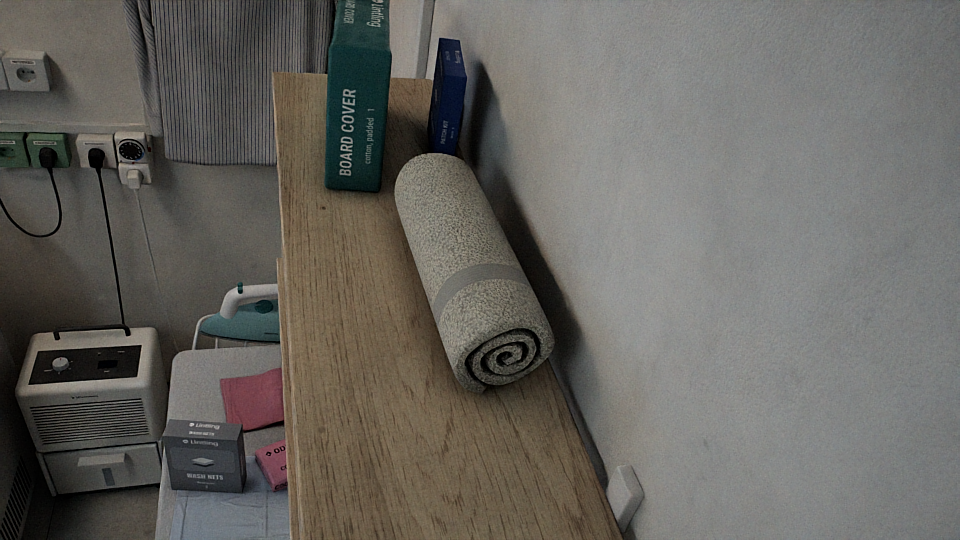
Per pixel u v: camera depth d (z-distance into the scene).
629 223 0.494
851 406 0.311
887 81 0.287
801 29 0.331
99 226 1.999
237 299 1.603
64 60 1.687
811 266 0.330
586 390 0.571
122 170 1.809
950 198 0.262
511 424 0.550
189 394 1.504
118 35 1.681
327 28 1.663
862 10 0.298
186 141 1.741
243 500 1.340
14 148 1.748
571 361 0.598
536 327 0.534
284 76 0.926
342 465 0.496
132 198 1.968
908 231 0.280
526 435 0.544
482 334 0.518
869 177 0.297
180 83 1.644
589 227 0.556
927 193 0.271
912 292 0.279
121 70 1.735
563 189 0.602
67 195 1.913
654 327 0.467
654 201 0.462
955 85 0.259
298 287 0.626
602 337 0.541
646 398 0.480
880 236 0.293
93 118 1.795
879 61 0.290
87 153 1.803
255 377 1.560
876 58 0.292
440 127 0.773
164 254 2.114
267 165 1.850
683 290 0.433
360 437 0.517
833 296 0.318
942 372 0.268
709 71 0.400
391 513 0.475
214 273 2.206
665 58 0.443
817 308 0.328
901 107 0.281
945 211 0.264
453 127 0.774
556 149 0.613
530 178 0.675
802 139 0.333
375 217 0.725
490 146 0.791
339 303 0.620
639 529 0.496
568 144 0.589
